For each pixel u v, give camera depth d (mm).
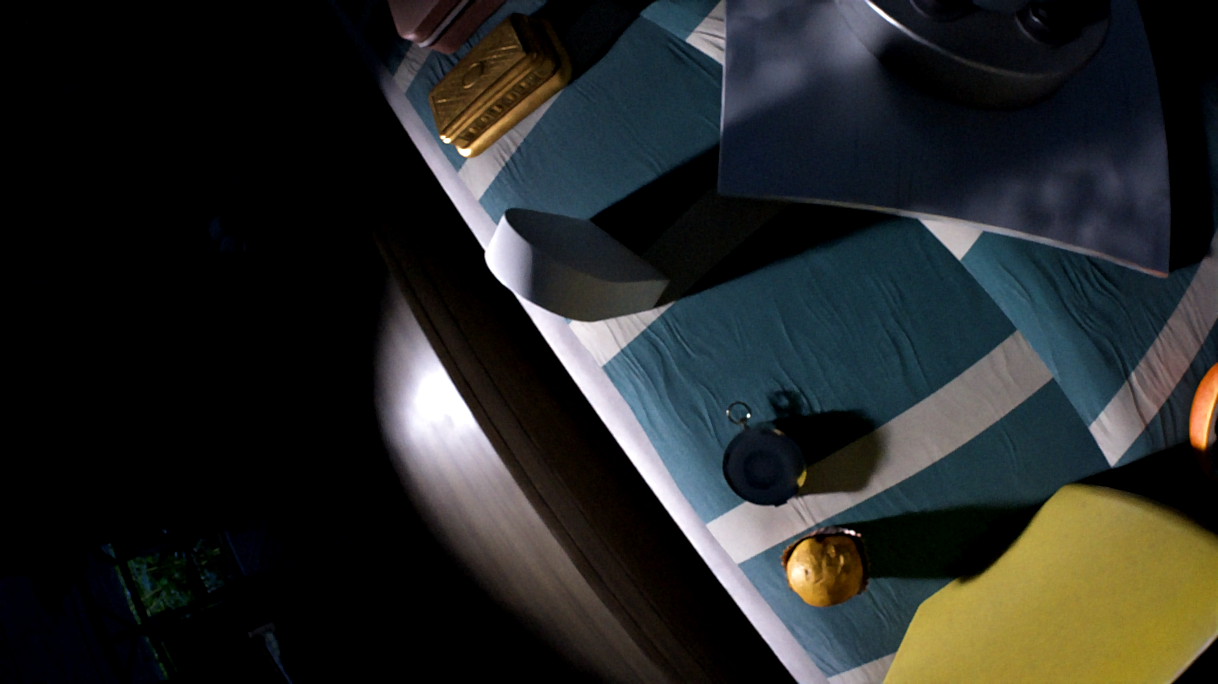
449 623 652
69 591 1660
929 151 159
